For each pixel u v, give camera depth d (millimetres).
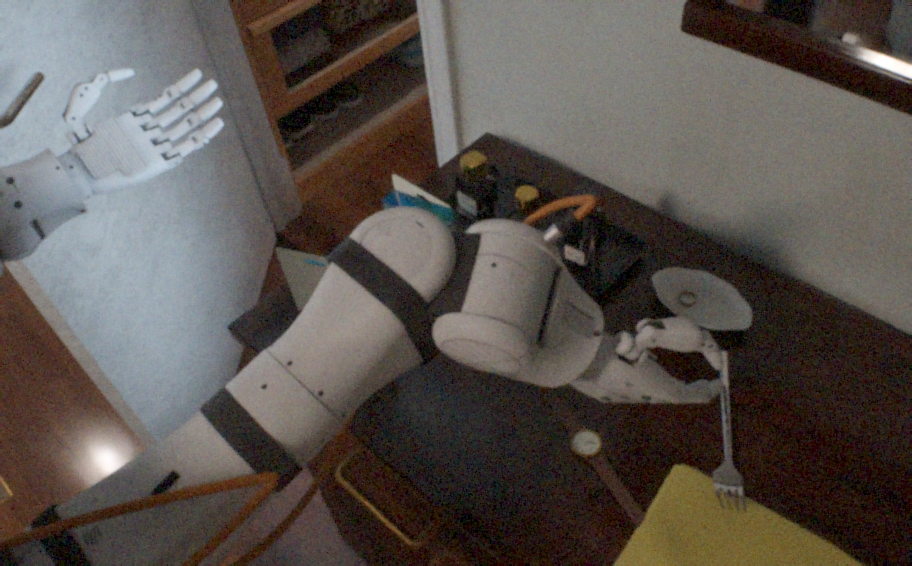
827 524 683
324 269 776
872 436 739
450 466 752
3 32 1053
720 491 712
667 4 803
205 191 1746
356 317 512
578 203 539
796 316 845
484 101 1120
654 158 951
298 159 2354
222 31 1812
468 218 988
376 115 2482
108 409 1870
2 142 1056
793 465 726
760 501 704
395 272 519
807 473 719
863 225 798
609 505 713
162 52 1550
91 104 800
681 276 879
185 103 846
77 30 1244
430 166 2415
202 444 489
